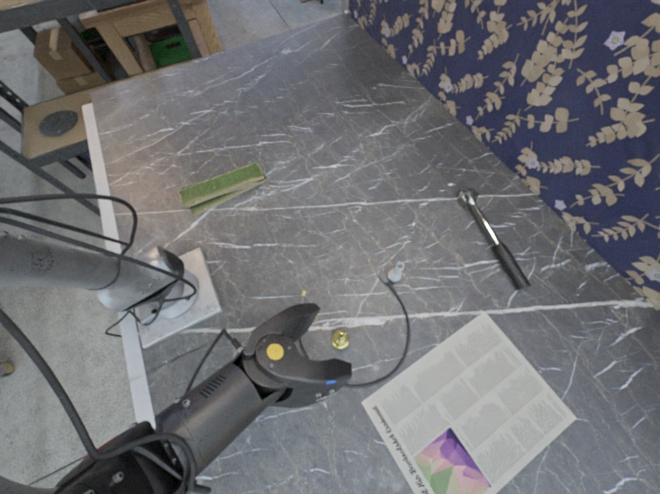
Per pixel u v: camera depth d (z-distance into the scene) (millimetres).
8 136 2050
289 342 316
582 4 442
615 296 546
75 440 1212
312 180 689
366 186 677
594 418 459
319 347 518
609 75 449
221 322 542
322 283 572
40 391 1300
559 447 443
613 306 537
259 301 559
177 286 514
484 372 492
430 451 445
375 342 519
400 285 566
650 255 504
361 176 691
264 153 732
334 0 2786
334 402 478
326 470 438
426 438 452
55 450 1198
